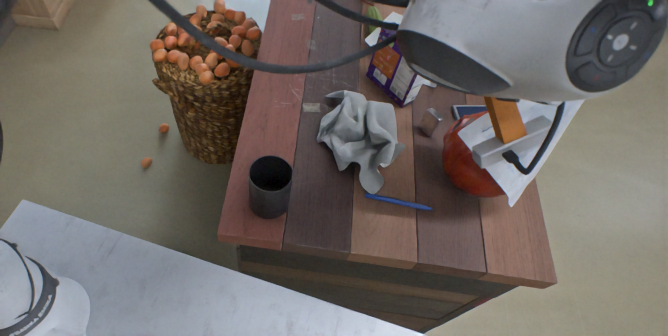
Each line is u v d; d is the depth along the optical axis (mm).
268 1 2424
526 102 518
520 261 718
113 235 747
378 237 736
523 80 319
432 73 341
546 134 479
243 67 1403
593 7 268
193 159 1856
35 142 1894
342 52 971
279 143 835
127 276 710
